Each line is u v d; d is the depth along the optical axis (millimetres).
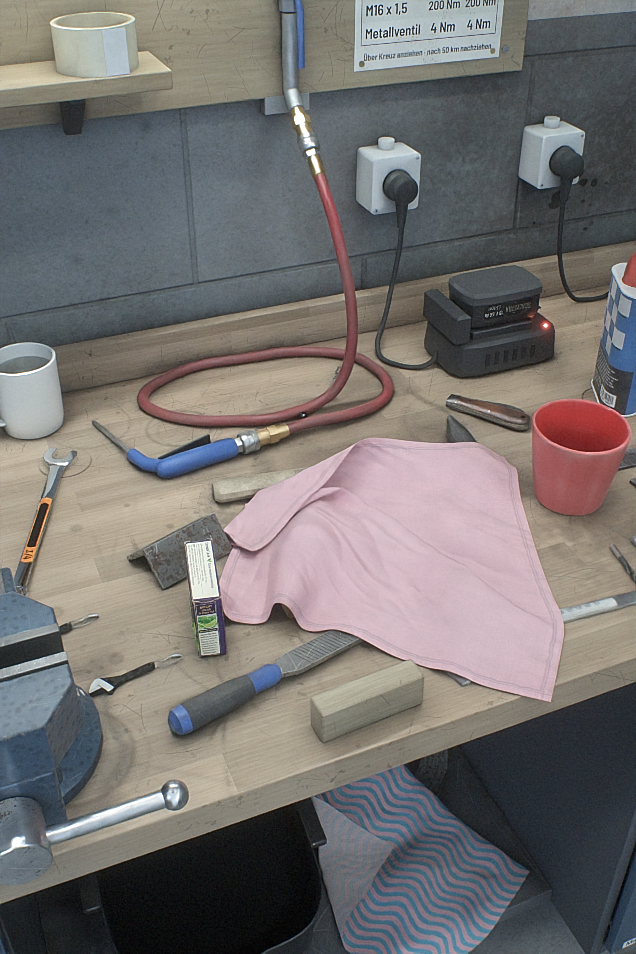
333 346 1412
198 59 1162
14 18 1062
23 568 1016
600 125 1453
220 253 1330
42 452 1198
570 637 947
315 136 1192
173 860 1537
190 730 842
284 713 872
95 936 1462
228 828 1584
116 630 954
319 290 1422
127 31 1032
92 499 1122
